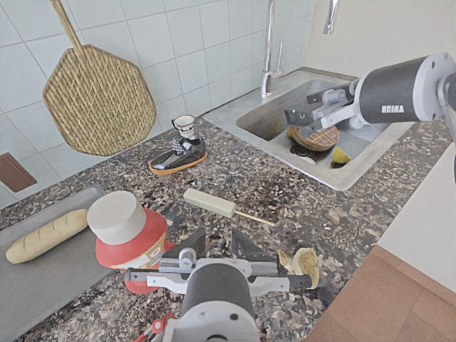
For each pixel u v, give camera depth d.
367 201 0.411
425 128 0.555
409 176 0.445
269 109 0.774
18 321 0.317
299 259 0.303
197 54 0.611
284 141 0.857
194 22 0.561
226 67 0.699
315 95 0.308
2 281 0.365
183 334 0.140
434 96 0.180
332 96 0.224
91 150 0.491
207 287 0.155
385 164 0.477
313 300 0.302
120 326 0.302
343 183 0.445
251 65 0.764
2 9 0.353
